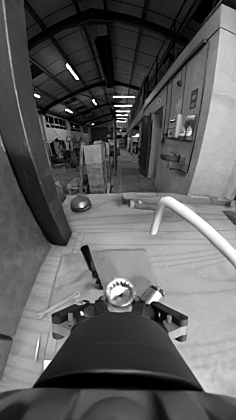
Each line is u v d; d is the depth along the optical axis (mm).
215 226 357
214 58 403
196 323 154
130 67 3742
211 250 278
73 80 4486
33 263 217
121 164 5528
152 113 2472
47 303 184
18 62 59
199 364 104
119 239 317
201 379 87
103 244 303
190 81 817
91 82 5281
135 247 295
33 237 223
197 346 125
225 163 1103
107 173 2338
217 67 442
